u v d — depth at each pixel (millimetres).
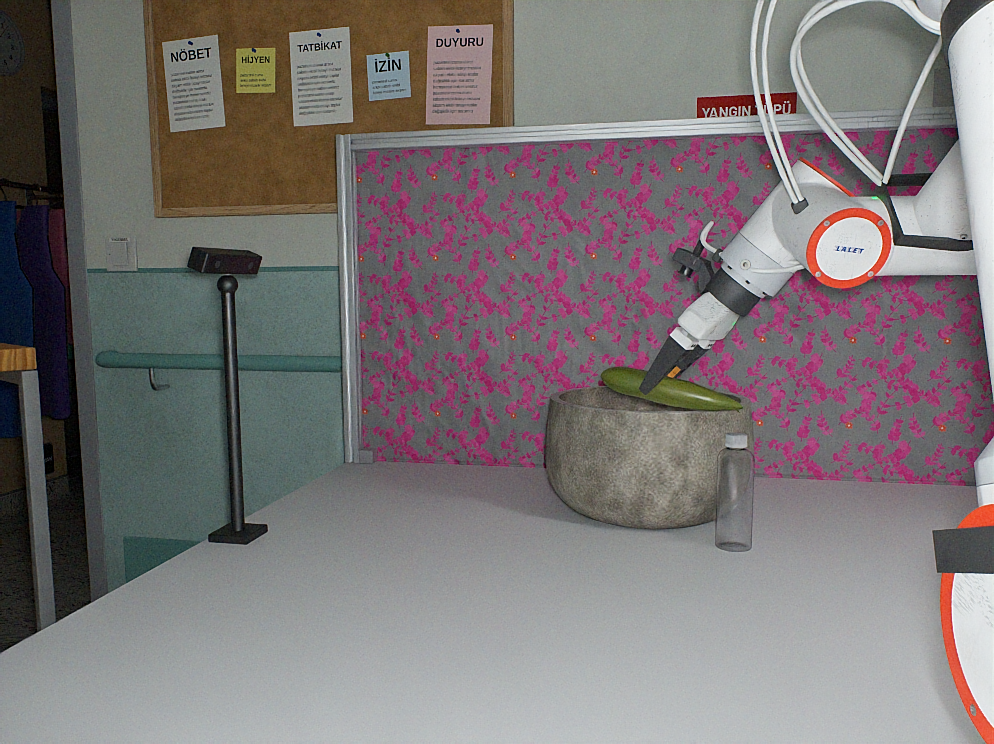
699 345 983
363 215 1567
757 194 1414
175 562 1029
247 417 1982
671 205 1446
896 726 640
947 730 633
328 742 621
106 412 2070
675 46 1666
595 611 868
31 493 1268
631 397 1381
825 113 712
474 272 1534
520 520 1206
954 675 397
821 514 1230
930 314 1379
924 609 869
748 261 889
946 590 404
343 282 1560
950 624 400
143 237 1988
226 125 1891
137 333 2023
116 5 1932
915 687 701
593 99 1714
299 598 908
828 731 633
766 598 902
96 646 789
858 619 844
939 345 1382
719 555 1046
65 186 2011
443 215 1534
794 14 1610
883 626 826
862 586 936
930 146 1349
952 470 1401
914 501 1301
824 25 1600
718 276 925
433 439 1590
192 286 1974
